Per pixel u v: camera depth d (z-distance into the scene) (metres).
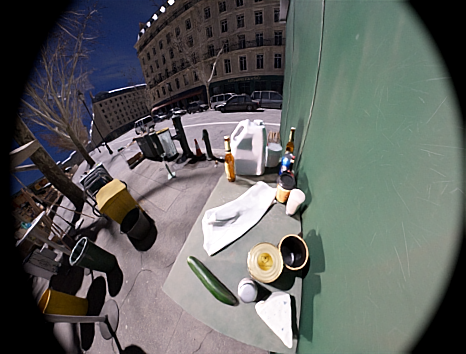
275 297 0.162
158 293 0.677
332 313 0.082
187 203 1.612
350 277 0.084
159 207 1.562
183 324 0.513
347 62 0.106
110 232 1.100
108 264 0.662
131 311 0.458
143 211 1.438
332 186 0.196
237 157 0.495
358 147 0.118
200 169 2.295
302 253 0.217
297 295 0.188
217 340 0.446
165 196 1.752
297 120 0.570
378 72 0.051
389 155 0.060
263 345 0.115
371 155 0.090
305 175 0.392
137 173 2.535
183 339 0.416
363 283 0.060
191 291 0.214
